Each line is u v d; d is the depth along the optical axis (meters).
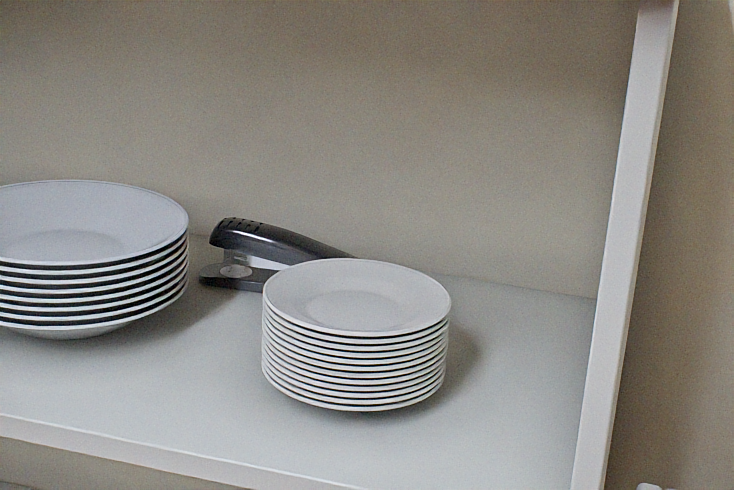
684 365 1.119
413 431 0.845
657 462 1.160
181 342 0.958
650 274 1.098
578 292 1.123
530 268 1.129
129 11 1.153
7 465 1.392
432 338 0.842
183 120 1.177
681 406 1.134
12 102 1.224
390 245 1.161
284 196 1.175
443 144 1.111
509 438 0.844
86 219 1.026
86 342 0.947
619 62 1.041
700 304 1.095
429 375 0.855
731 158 1.042
